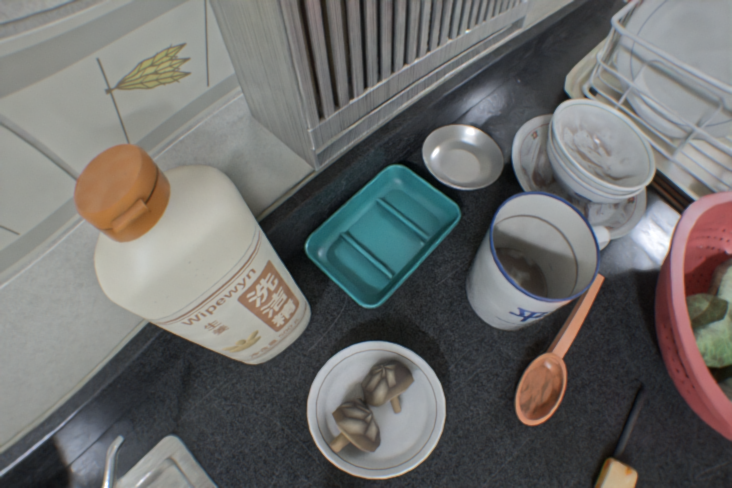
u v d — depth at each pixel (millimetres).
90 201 101
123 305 132
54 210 143
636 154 315
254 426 273
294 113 158
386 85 178
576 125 342
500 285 241
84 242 168
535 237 304
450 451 266
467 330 307
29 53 104
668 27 315
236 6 122
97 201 101
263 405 281
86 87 123
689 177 381
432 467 261
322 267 305
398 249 334
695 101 338
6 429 202
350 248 335
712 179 381
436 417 259
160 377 284
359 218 348
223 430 270
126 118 146
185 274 138
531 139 372
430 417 263
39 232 143
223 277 161
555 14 429
